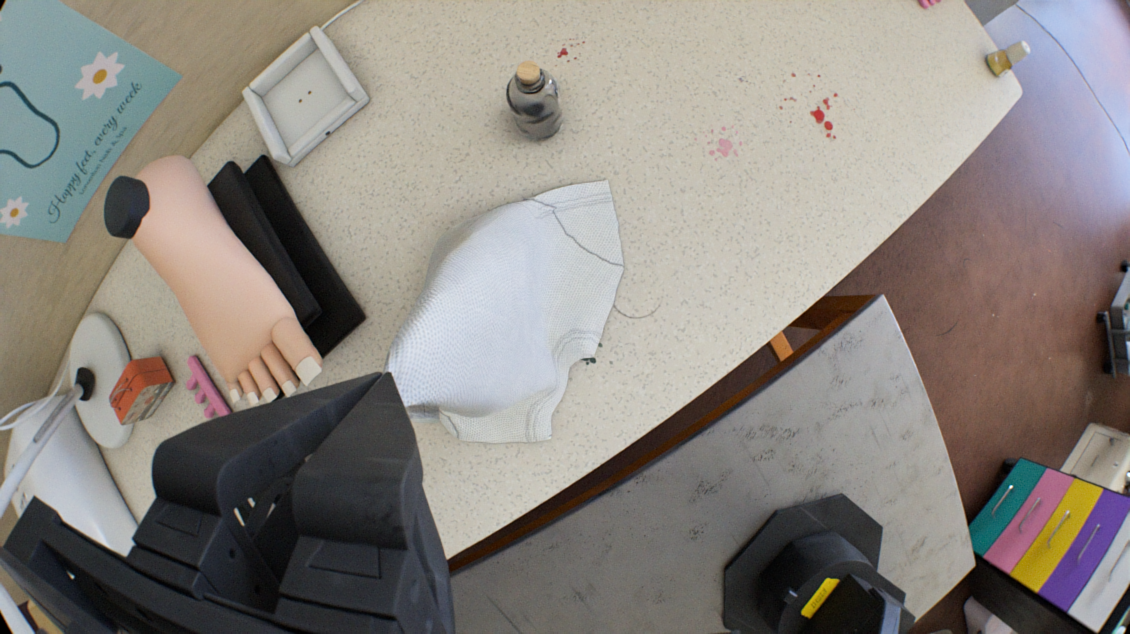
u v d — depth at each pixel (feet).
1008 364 3.516
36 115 0.598
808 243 1.319
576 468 1.345
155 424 1.391
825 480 1.587
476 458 1.353
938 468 1.570
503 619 1.627
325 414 0.355
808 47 1.309
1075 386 3.471
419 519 0.347
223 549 0.214
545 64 1.334
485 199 1.344
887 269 3.557
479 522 1.355
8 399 1.096
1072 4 3.320
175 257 0.923
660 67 1.325
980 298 3.524
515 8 1.334
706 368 1.332
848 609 1.197
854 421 1.581
